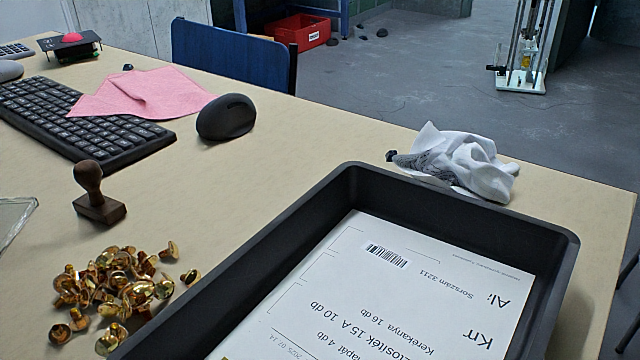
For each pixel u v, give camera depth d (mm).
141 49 2327
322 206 519
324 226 531
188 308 380
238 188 609
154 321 361
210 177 632
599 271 472
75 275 476
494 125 2372
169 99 851
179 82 919
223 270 407
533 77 2810
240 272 425
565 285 384
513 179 578
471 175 562
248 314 430
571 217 546
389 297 443
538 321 373
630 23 3361
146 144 680
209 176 635
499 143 2217
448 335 405
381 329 412
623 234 518
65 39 1031
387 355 390
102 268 471
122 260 468
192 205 580
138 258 487
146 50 2352
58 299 441
